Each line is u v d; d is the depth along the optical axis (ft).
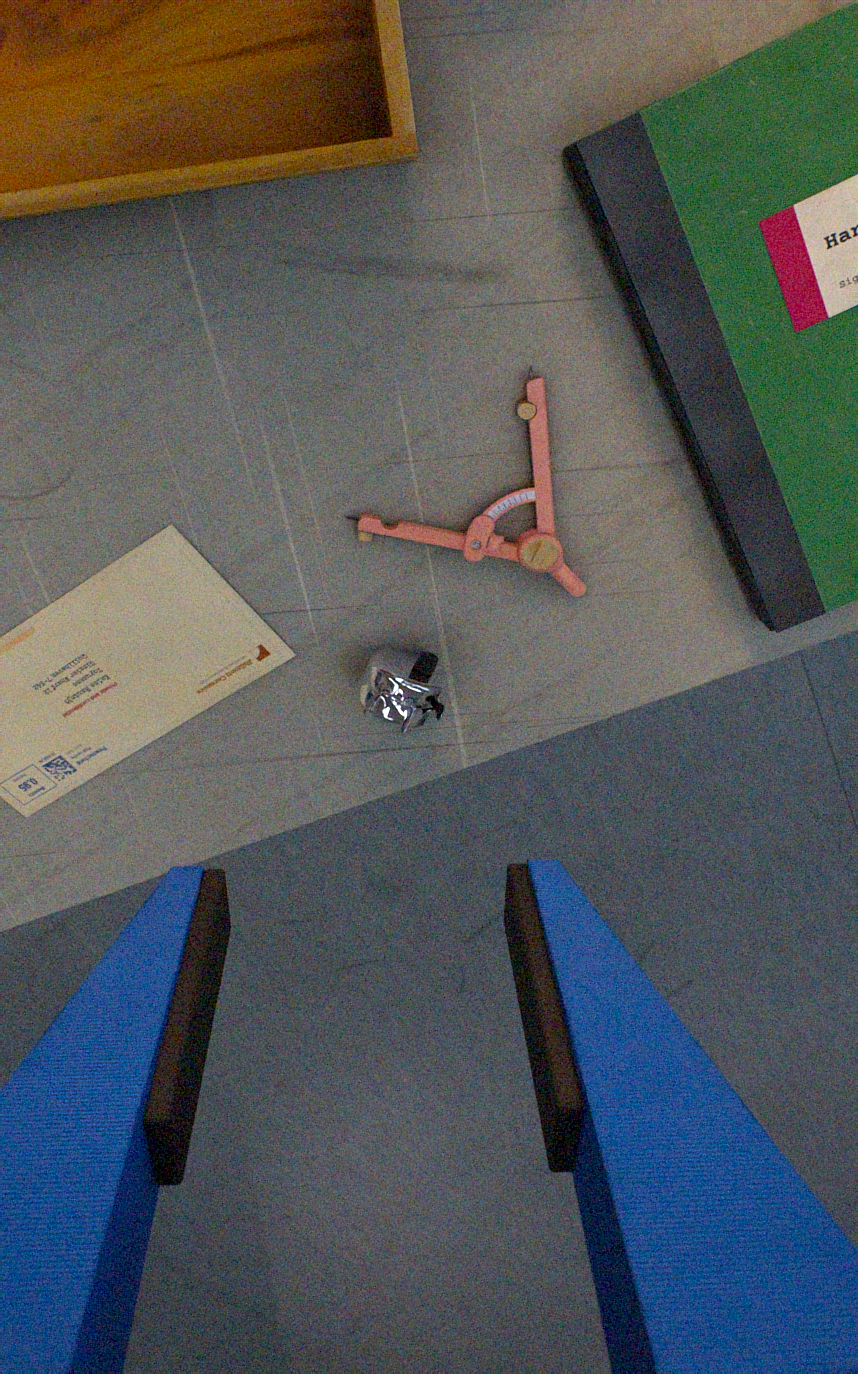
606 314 1.703
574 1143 0.254
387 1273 7.562
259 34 1.449
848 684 5.054
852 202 1.557
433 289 1.670
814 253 1.593
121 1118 0.236
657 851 5.558
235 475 1.816
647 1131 0.234
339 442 1.794
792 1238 0.209
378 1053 6.300
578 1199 0.257
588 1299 7.877
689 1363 0.186
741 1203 0.217
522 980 0.305
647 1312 0.194
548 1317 7.985
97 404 1.740
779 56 1.454
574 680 2.072
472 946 5.864
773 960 6.039
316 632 1.987
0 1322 0.191
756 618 2.018
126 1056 0.254
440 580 1.942
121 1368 0.220
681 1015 6.250
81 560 1.886
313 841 5.409
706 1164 0.226
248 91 1.484
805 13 1.496
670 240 1.573
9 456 1.779
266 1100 6.480
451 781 5.248
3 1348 0.187
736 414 1.720
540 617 1.994
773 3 1.488
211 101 1.488
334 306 1.676
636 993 0.278
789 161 1.525
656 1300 0.197
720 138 1.504
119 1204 0.220
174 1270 7.412
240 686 2.037
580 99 1.539
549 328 1.711
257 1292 7.611
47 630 1.953
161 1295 7.572
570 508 1.879
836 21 1.435
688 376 1.683
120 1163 0.225
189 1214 7.068
